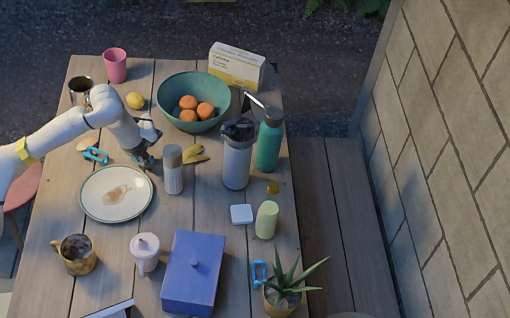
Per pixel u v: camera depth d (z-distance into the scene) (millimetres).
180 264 1386
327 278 1820
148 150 1717
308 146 2195
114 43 3179
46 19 3263
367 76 2238
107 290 1405
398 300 1865
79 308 1368
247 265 1488
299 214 1977
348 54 3308
